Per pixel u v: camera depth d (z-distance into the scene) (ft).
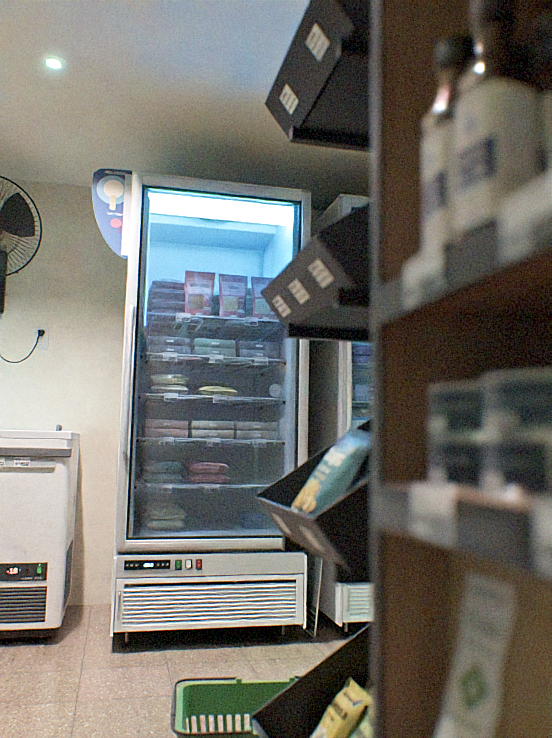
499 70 1.642
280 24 7.416
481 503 1.411
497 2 1.710
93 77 8.563
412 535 1.686
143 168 11.362
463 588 1.855
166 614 8.903
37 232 11.911
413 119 2.146
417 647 1.937
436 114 1.874
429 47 2.193
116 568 8.818
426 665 1.937
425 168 1.928
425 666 1.936
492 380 1.540
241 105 9.196
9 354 11.553
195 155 10.812
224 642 9.320
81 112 9.477
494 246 1.410
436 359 2.062
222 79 8.552
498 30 1.710
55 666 8.188
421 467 2.008
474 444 1.711
